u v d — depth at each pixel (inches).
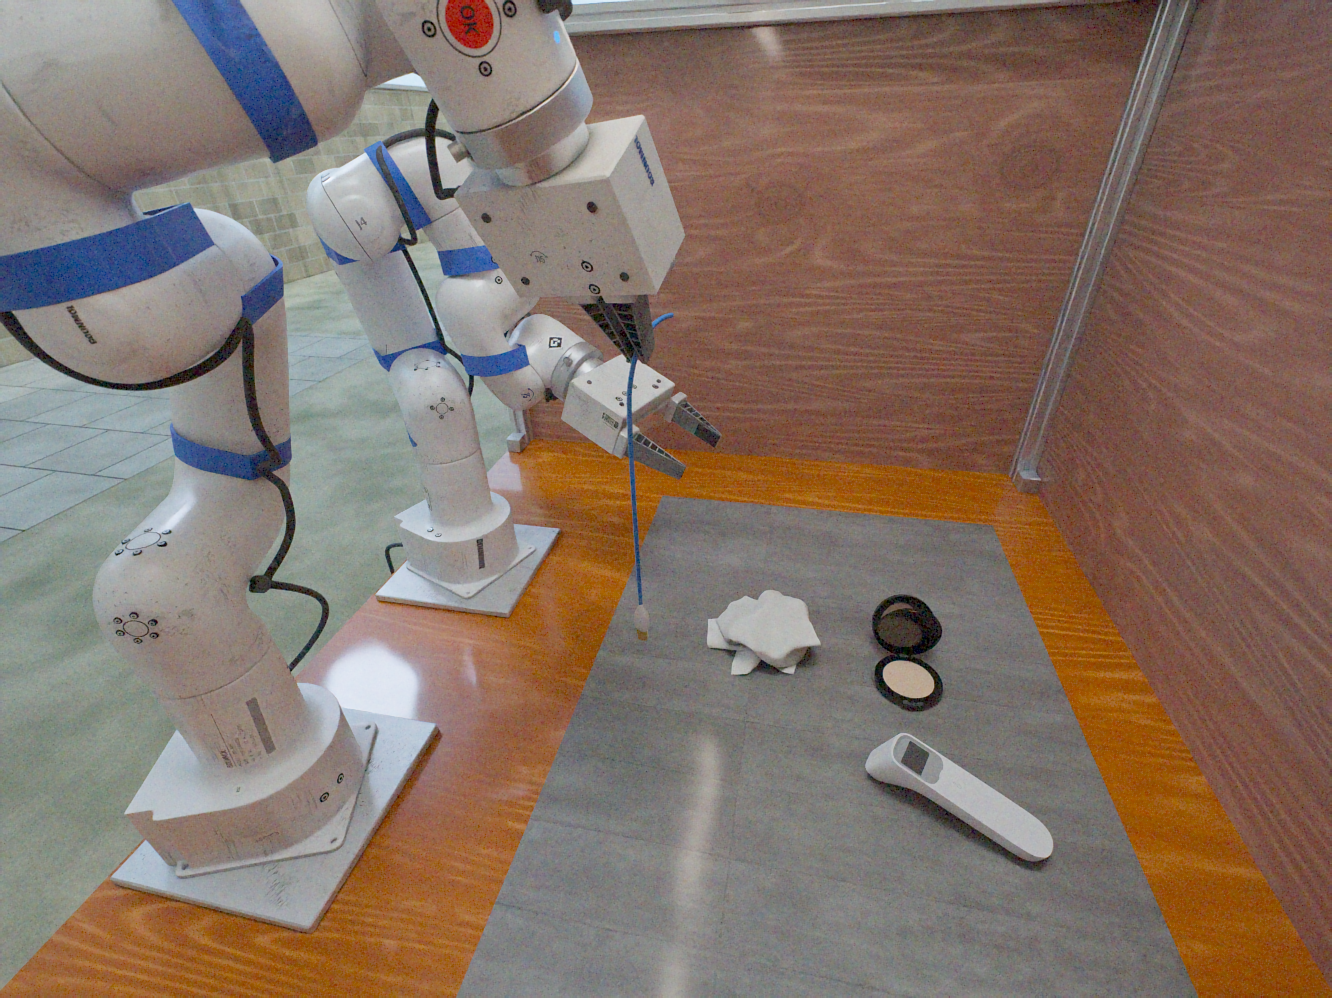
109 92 10.22
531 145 12.34
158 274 12.17
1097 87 29.55
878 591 30.83
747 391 41.36
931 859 19.66
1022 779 21.94
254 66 10.15
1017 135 31.14
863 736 23.62
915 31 29.86
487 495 30.97
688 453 44.34
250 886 19.14
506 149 12.37
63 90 10.10
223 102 10.57
